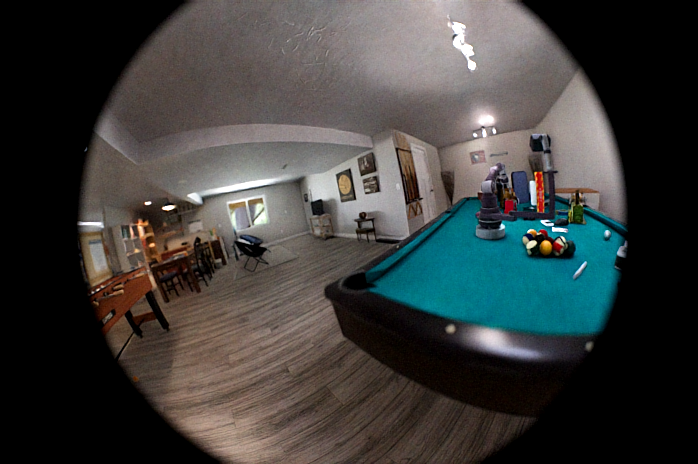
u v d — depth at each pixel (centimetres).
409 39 67.6
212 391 36.4
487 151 333.2
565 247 20.4
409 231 293.5
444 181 437.9
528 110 129.3
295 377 66.2
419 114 215.5
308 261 301.9
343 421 36.3
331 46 73.9
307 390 56.7
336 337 104.0
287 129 186.8
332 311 139.6
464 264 46.8
